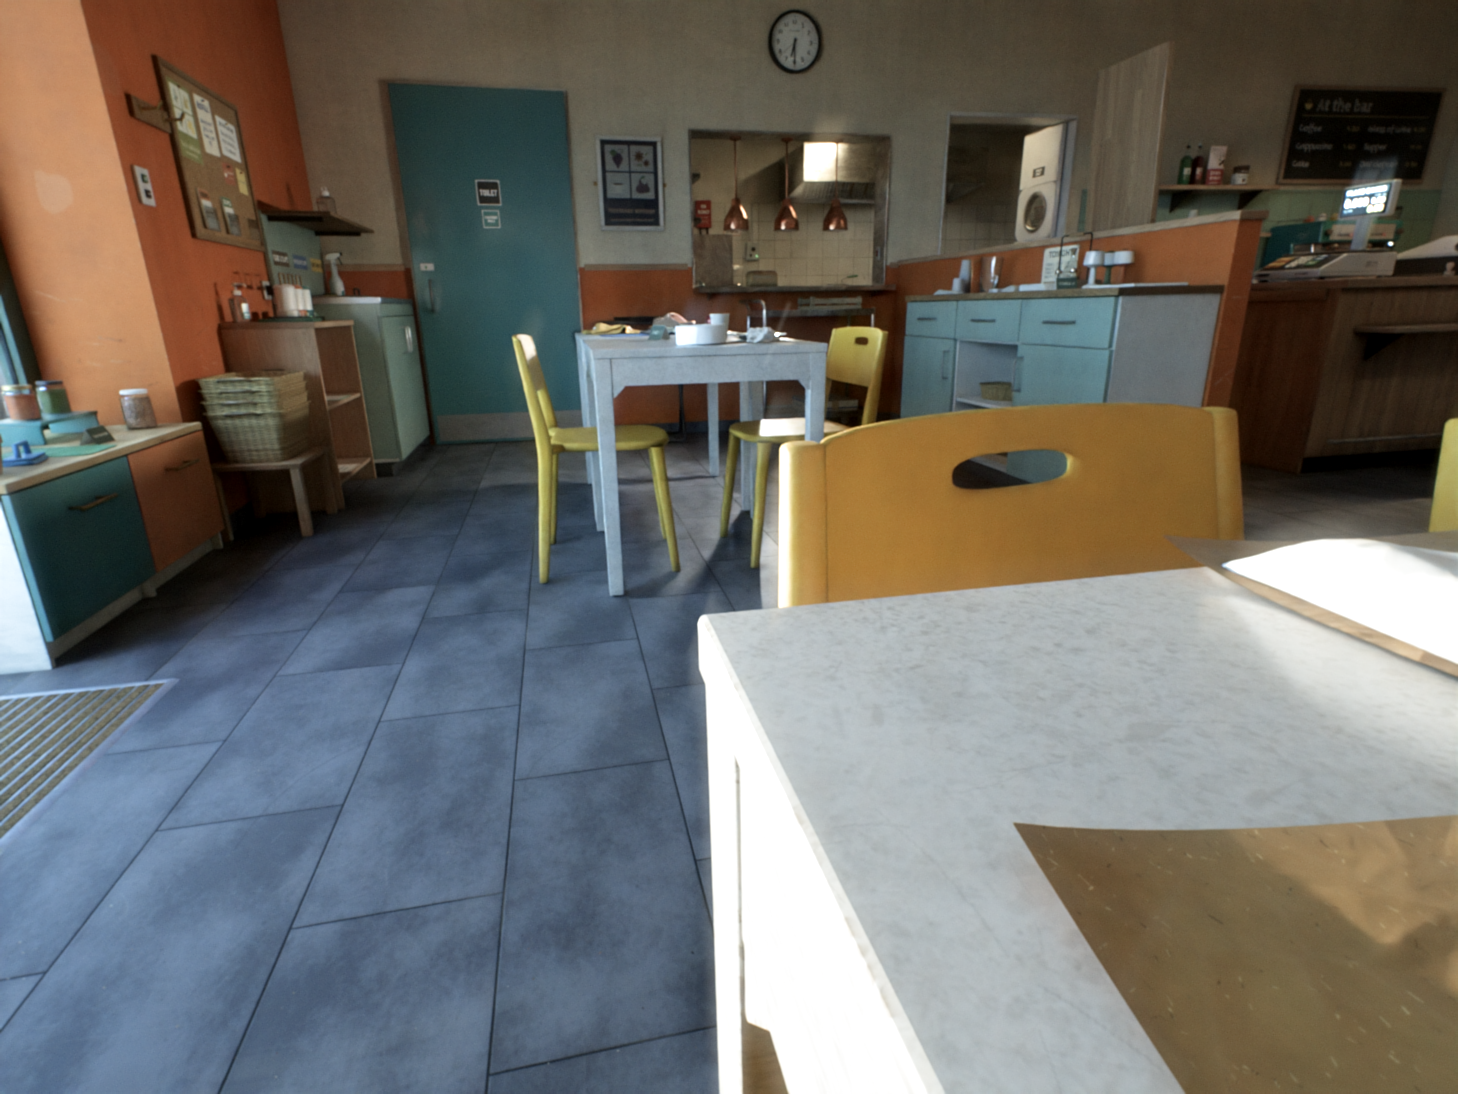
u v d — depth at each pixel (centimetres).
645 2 470.6
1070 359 307.0
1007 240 974.0
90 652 206.9
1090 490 61.8
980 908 14.7
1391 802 17.6
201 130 318.5
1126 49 540.7
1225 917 14.2
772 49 488.6
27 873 125.9
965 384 401.8
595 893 118.4
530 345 266.2
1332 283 361.8
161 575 257.5
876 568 54.5
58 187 256.6
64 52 247.3
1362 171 604.3
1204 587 30.8
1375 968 13.3
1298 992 12.8
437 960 106.9
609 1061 92.3
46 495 197.4
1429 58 591.3
